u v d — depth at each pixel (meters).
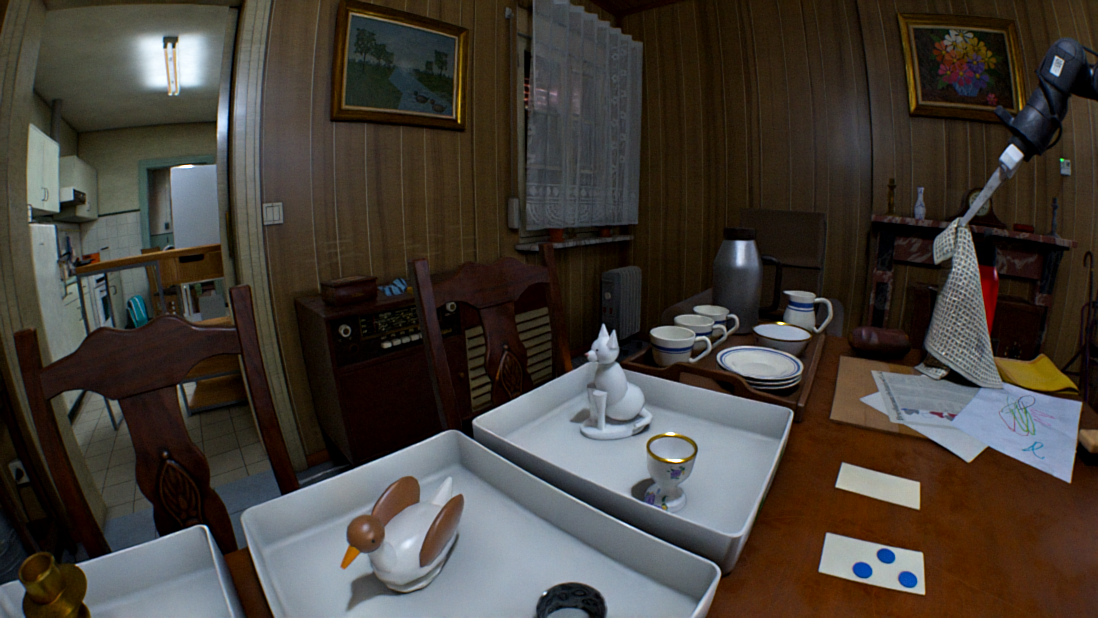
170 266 1.610
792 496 0.332
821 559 0.244
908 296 1.611
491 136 2.084
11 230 0.502
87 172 2.427
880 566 0.216
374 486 0.339
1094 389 0.928
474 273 0.841
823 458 0.383
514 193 2.270
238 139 1.140
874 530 0.258
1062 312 1.121
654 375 0.612
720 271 0.830
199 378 1.779
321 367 1.269
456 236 2.007
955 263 0.490
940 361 0.514
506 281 0.907
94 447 1.188
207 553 0.212
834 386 0.558
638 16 2.708
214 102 3.278
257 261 1.270
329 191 1.475
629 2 2.600
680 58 2.580
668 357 0.636
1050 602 0.091
